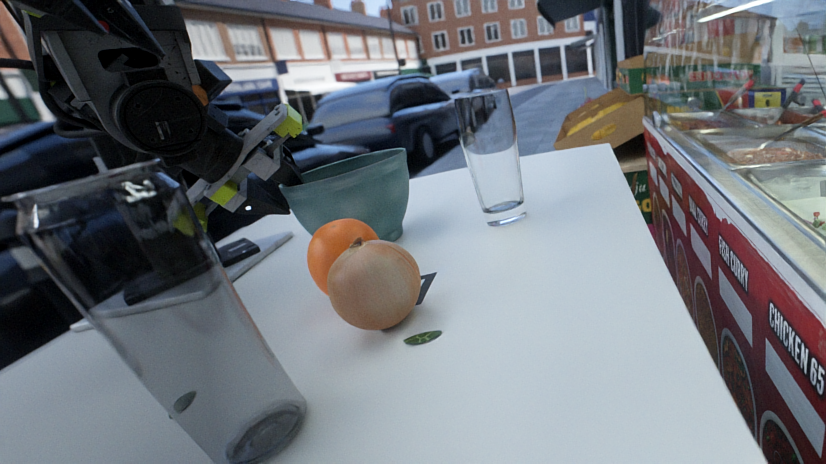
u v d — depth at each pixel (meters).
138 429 0.156
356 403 0.211
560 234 0.443
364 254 0.246
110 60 0.143
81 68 0.122
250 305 0.304
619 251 0.404
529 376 0.247
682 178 0.689
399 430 0.198
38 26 0.096
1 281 0.636
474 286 0.343
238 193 0.265
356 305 0.240
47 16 0.099
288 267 0.383
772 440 0.477
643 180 1.281
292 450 0.171
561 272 0.366
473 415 0.215
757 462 0.201
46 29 0.100
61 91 0.125
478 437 0.202
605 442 0.207
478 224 0.479
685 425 0.221
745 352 0.512
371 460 0.177
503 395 0.231
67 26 0.108
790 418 0.403
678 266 0.898
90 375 0.187
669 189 0.838
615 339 0.284
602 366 0.259
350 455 0.177
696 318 0.801
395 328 0.283
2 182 0.668
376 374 0.236
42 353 0.199
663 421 0.222
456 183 0.667
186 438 0.160
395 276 0.260
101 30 0.082
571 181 0.628
